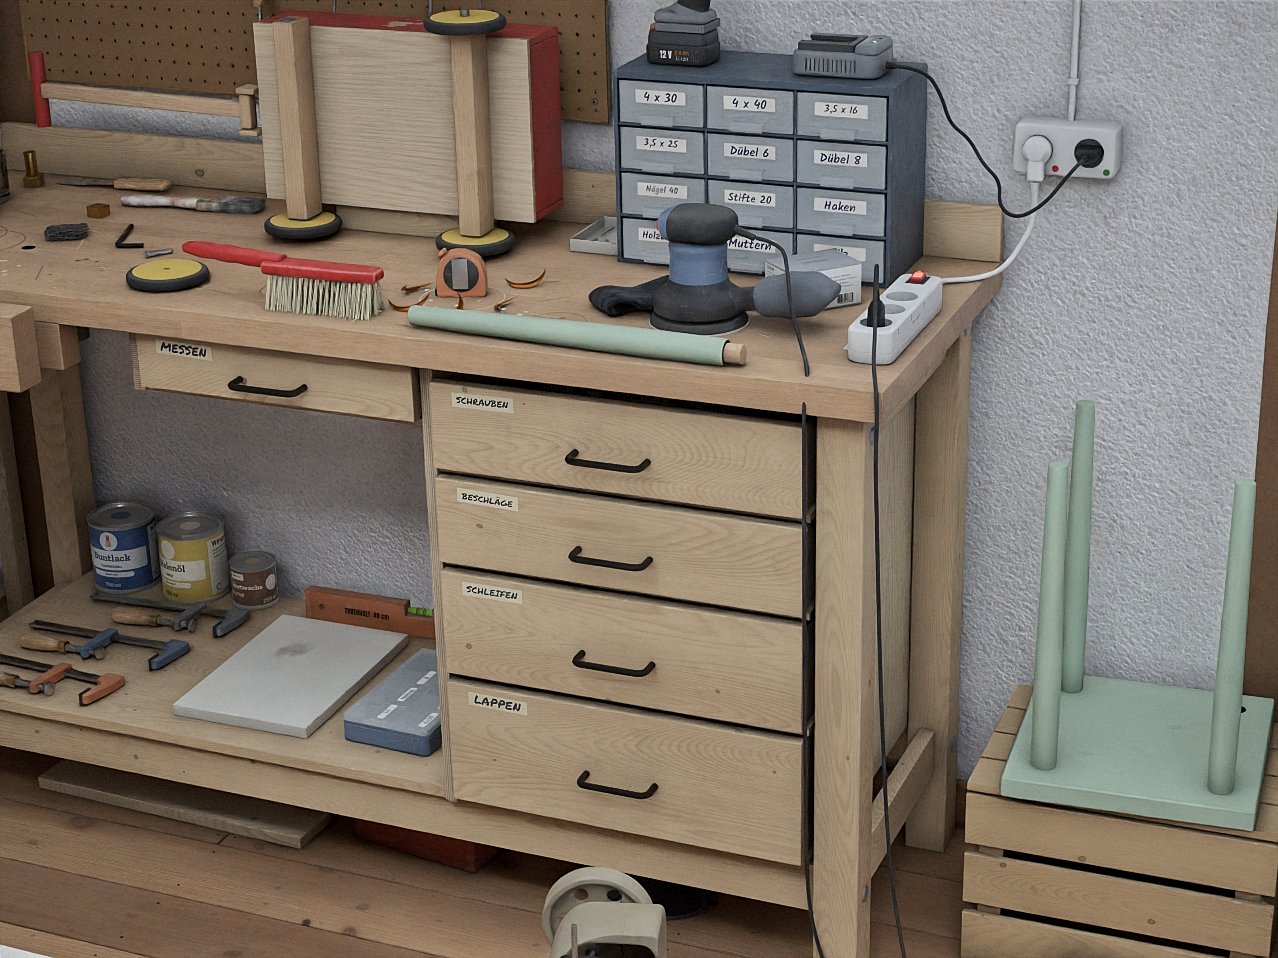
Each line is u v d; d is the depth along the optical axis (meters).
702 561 2.844
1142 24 2.930
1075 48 2.964
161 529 3.706
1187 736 3.068
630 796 2.972
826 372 2.700
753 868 3.021
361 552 3.709
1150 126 2.973
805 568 2.757
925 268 3.067
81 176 3.614
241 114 3.274
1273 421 3.048
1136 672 3.257
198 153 3.513
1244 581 2.816
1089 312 3.094
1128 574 3.208
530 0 3.219
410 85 3.159
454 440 2.921
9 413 3.866
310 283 2.942
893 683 3.222
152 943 3.210
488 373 2.830
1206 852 2.936
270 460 3.713
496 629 3.002
